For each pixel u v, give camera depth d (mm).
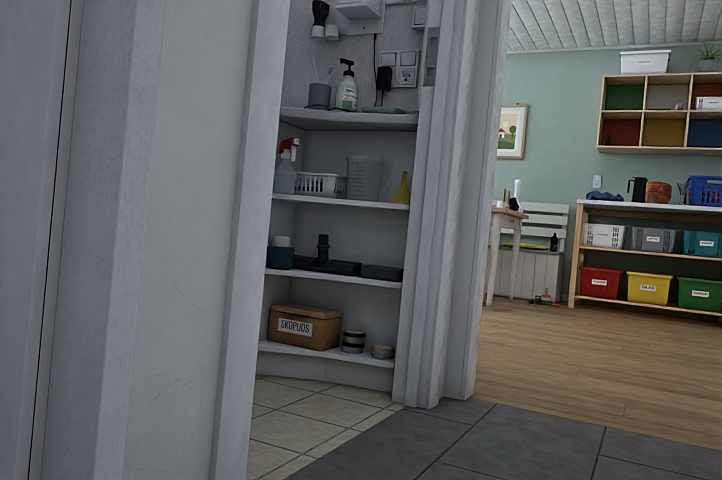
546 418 1656
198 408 795
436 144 1635
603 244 4869
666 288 4653
